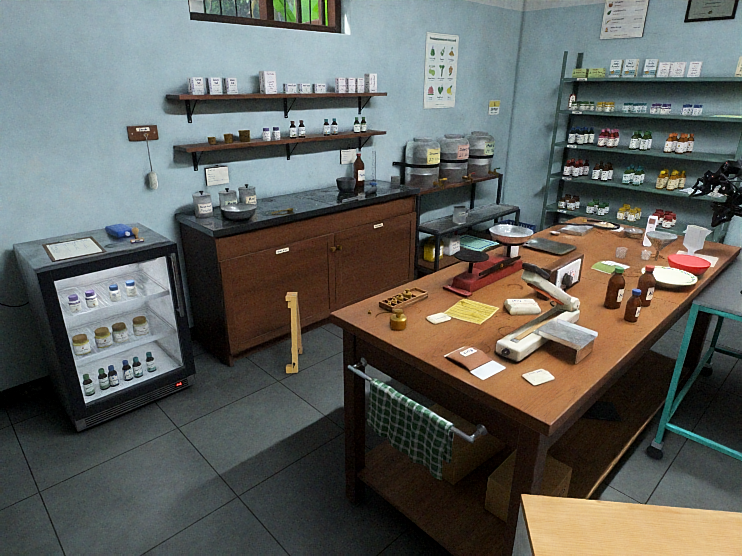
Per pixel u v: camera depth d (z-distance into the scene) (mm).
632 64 4017
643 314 1732
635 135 4137
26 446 2315
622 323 1666
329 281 3325
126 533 1872
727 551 938
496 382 1333
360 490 2007
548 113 4916
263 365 2988
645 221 4354
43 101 2355
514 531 1385
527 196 5314
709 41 3841
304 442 2351
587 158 4749
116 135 2615
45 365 2678
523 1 4807
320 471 2176
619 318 1701
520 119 5150
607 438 2153
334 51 3433
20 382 2614
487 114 4898
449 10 4121
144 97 2660
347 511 1974
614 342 1543
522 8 4827
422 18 3931
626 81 4335
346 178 3619
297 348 2897
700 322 2597
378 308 1767
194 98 2672
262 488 2083
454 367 1403
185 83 2790
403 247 3789
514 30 4833
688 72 3752
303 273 3155
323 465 2210
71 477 2135
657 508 1032
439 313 1704
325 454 2276
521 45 4942
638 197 4503
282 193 3451
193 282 3056
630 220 4328
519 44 4955
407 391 2744
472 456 1931
